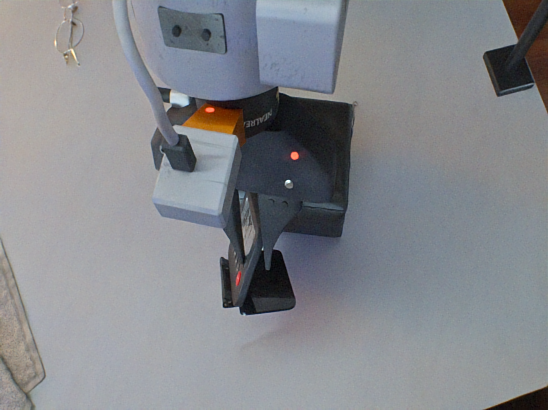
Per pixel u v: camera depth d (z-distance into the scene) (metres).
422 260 0.558
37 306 0.540
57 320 0.535
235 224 0.344
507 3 1.599
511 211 0.577
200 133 0.216
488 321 0.535
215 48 0.190
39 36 0.662
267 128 0.263
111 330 0.532
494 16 0.672
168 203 0.203
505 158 0.600
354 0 0.680
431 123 0.616
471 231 0.569
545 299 0.542
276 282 0.424
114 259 0.559
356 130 0.613
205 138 0.215
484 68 0.643
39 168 0.596
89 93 0.631
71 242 0.565
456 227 0.571
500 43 0.657
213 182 0.205
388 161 0.599
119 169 0.596
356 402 0.508
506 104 0.625
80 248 0.563
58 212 0.577
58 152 0.604
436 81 0.636
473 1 0.680
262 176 0.286
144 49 0.216
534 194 0.584
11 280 0.546
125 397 0.509
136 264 0.557
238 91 0.206
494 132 0.612
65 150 0.604
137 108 0.624
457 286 0.548
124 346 0.527
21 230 0.570
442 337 0.530
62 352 0.524
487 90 0.632
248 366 0.520
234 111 0.239
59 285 0.548
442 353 0.524
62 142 0.608
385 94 0.630
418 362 0.521
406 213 0.577
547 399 1.130
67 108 0.624
